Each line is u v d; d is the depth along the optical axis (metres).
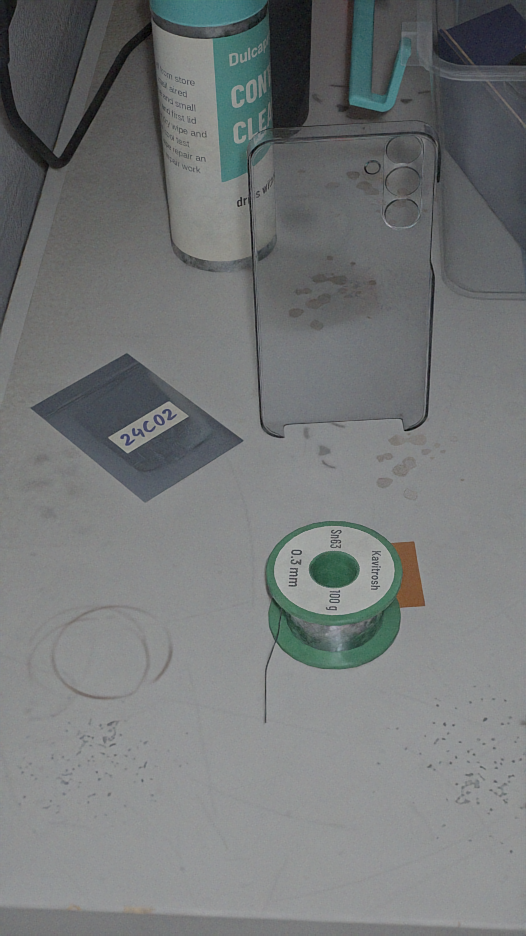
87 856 0.594
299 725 0.633
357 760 0.620
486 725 0.630
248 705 0.641
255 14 0.756
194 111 0.782
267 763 0.621
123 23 1.048
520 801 0.604
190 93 0.775
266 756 0.623
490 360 0.789
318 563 0.658
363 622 0.647
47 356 0.804
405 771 0.616
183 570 0.696
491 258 0.849
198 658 0.660
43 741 0.632
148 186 0.910
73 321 0.824
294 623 0.656
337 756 0.622
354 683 0.647
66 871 0.589
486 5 0.985
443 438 0.750
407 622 0.669
